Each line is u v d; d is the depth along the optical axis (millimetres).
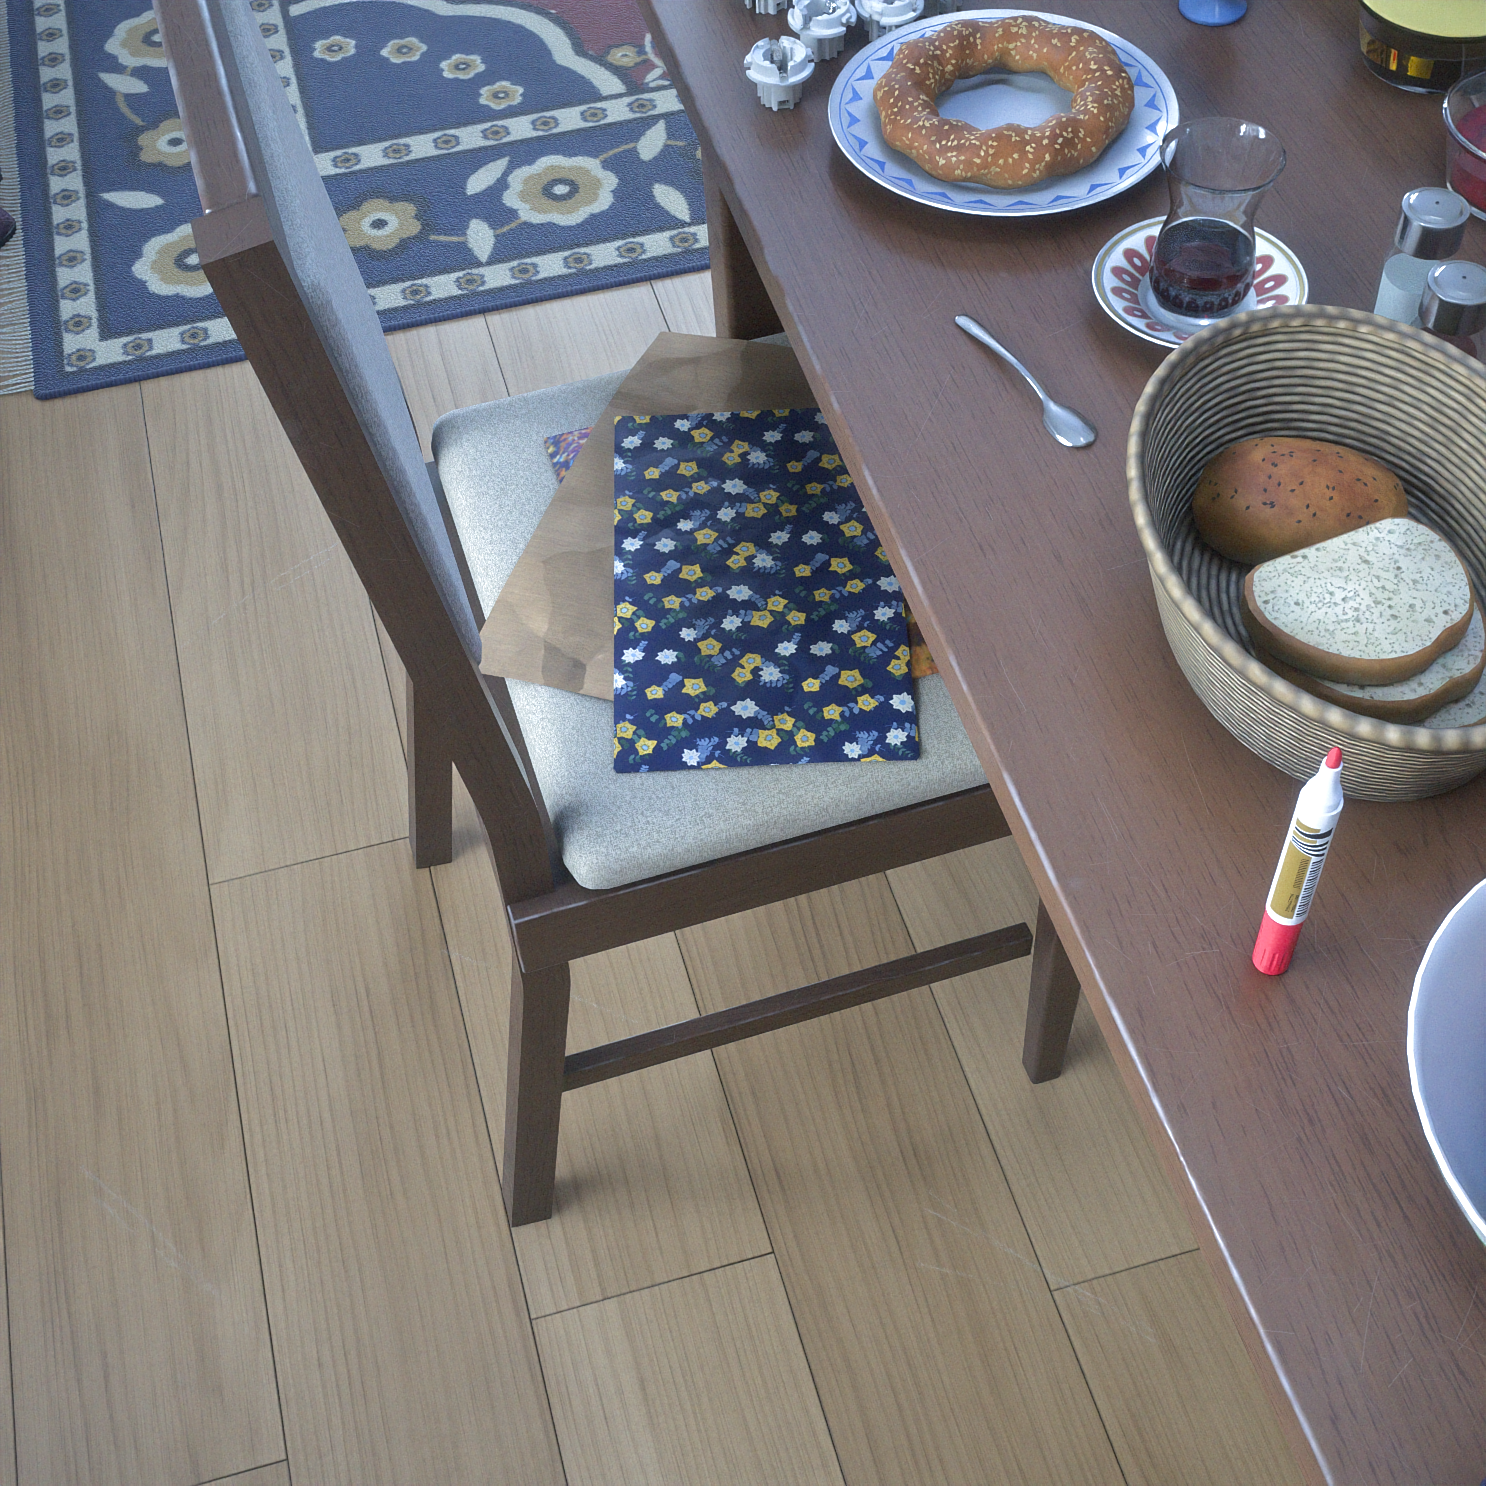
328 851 1805
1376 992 805
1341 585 869
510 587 1340
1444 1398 703
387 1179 1602
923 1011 1682
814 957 1718
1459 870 840
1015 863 1772
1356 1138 765
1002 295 1080
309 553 2038
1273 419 974
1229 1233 743
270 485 2101
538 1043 1376
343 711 1906
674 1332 1516
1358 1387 706
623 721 1261
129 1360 1517
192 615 1990
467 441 1432
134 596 2009
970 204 1101
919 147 1114
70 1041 1692
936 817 1291
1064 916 838
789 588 1325
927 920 1738
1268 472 922
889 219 1124
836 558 1341
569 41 2589
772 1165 1599
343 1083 1658
